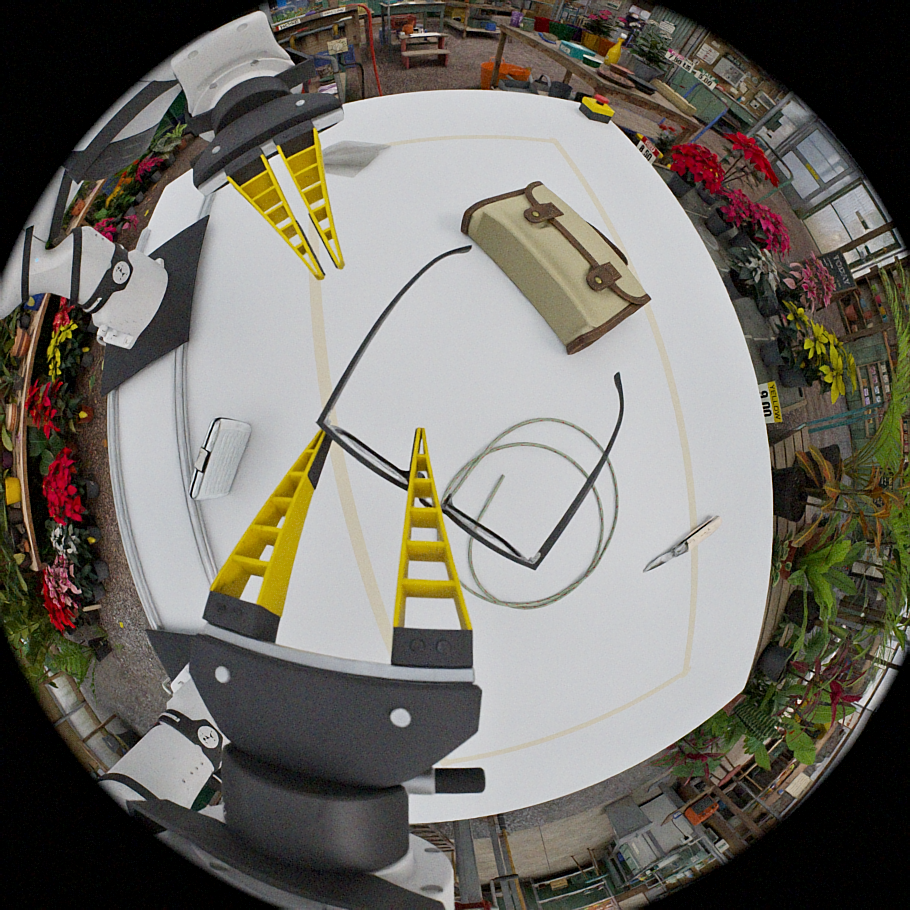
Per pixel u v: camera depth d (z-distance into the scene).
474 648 0.360
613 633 0.377
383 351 0.363
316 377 0.355
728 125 1.413
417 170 0.375
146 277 0.258
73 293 0.125
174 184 0.328
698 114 1.406
